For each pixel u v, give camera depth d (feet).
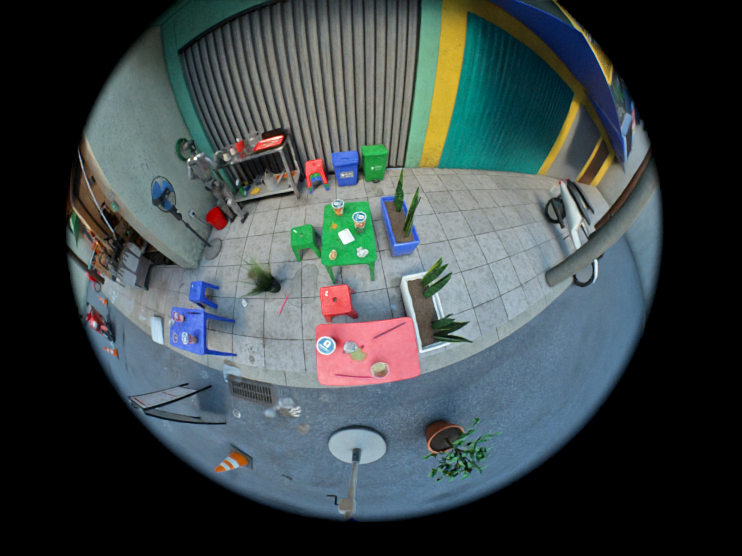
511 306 4.100
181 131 3.661
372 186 7.597
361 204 4.907
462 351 3.539
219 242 5.727
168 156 3.275
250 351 3.510
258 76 3.752
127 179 1.438
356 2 2.062
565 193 4.779
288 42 3.058
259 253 5.590
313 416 2.493
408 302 3.806
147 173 2.343
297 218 6.553
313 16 2.339
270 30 2.373
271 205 7.057
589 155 6.435
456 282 4.867
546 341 2.895
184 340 1.930
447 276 2.973
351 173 7.027
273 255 5.553
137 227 2.285
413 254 5.542
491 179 8.253
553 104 4.051
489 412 1.997
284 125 5.859
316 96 5.155
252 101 4.576
